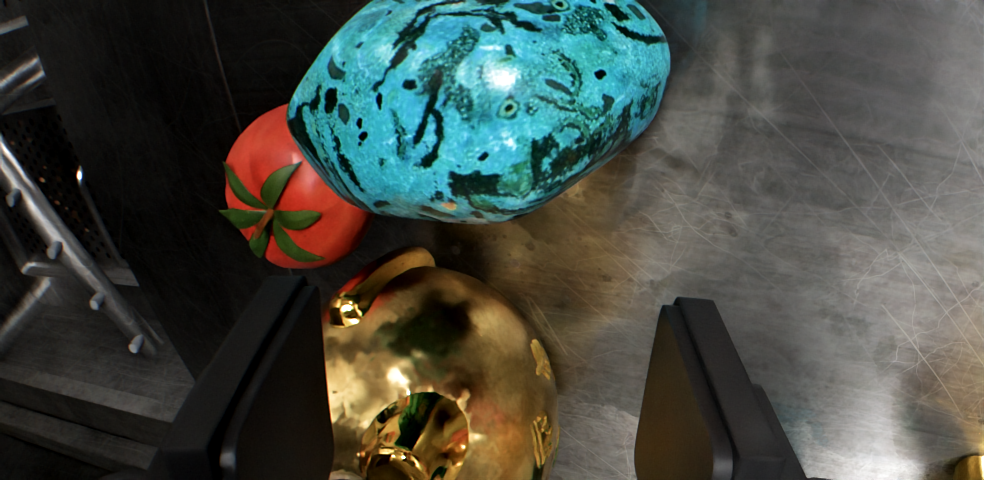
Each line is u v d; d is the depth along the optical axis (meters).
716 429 0.076
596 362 0.269
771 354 0.261
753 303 0.242
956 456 0.302
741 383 0.083
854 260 0.224
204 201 0.195
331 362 0.166
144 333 0.322
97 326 0.391
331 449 0.086
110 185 0.180
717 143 0.192
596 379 0.277
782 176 0.200
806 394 0.278
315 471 0.078
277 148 0.146
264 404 0.056
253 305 0.062
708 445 0.075
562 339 0.260
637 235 0.220
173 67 0.146
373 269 0.180
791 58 0.169
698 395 0.080
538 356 0.216
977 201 0.203
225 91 0.159
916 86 0.174
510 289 0.239
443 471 0.179
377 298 0.177
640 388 0.280
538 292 0.240
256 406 0.054
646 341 0.259
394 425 0.167
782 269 0.229
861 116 0.183
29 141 0.247
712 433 0.075
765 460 0.073
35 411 0.322
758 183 0.203
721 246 0.222
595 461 0.323
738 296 0.239
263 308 0.062
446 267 0.230
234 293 0.237
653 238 0.220
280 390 0.061
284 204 0.156
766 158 0.195
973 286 0.229
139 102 0.153
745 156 0.195
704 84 0.176
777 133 0.189
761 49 0.167
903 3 0.155
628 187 0.204
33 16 0.107
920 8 0.156
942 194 0.202
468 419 0.185
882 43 0.165
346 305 0.167
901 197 0.204
